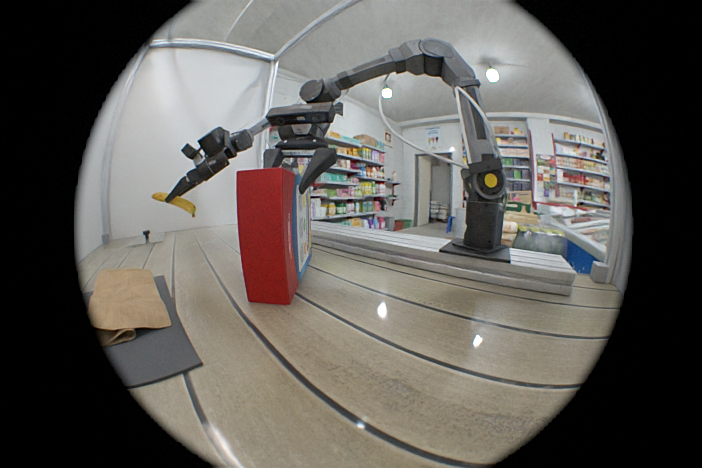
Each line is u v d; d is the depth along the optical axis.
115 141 0.357
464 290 0.259
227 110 0.795
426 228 5.433
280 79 2.472
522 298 0.207
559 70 1.032
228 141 0.428
